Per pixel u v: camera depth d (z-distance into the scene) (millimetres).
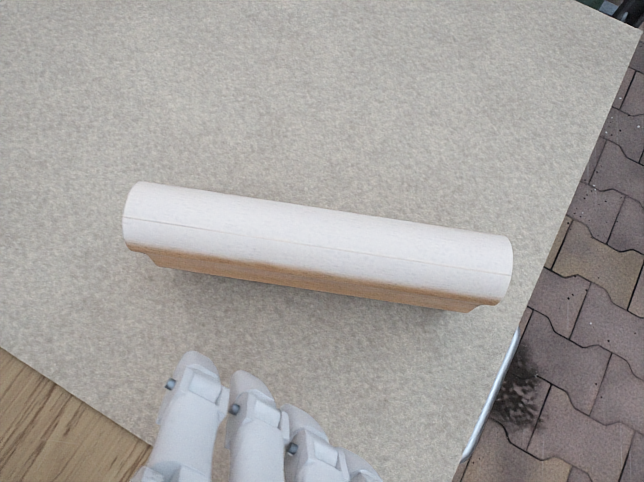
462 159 282
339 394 234
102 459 222
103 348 236
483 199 274
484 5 323
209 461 106
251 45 302
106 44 297
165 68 293
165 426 111
